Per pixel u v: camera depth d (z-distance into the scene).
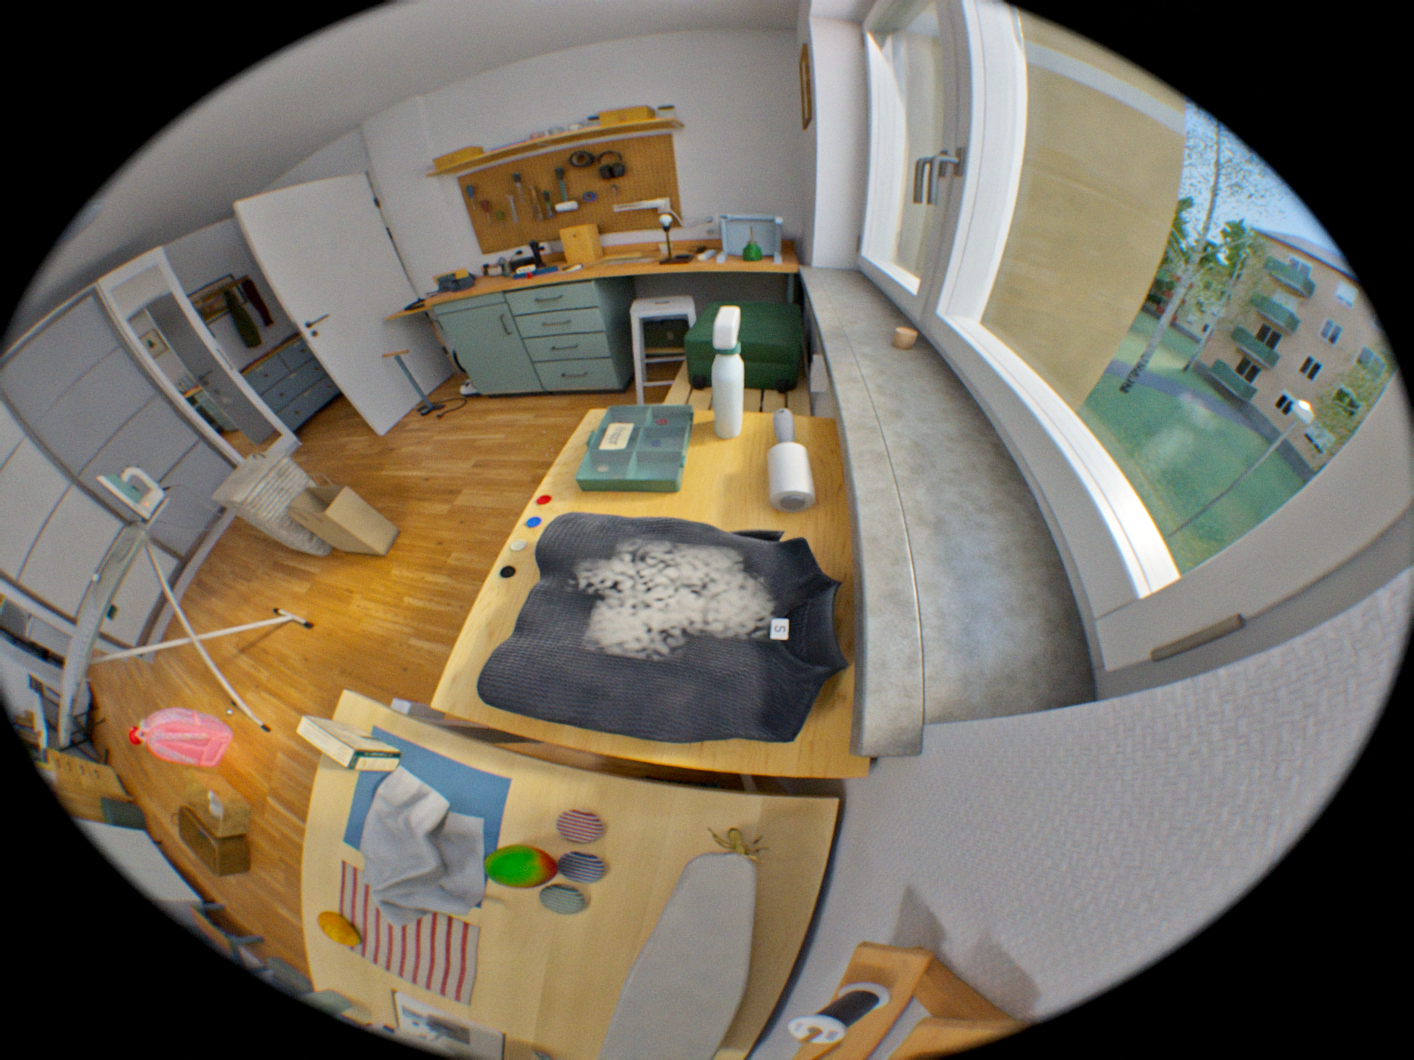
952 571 0.325
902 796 0.219
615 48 0.487
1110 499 0.257
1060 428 0.329
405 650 1.159
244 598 1.308
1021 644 0.267
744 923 0.160
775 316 1.223
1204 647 0.126
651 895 0.239
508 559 0.456
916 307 0.666
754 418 0.617
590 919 0.210
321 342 1.470
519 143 1.025
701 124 0.983
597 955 0.167
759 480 0.520
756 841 0.277
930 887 0.118
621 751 0.302
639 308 1.538
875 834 0.225
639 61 0.588
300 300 1.215
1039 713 0.128
